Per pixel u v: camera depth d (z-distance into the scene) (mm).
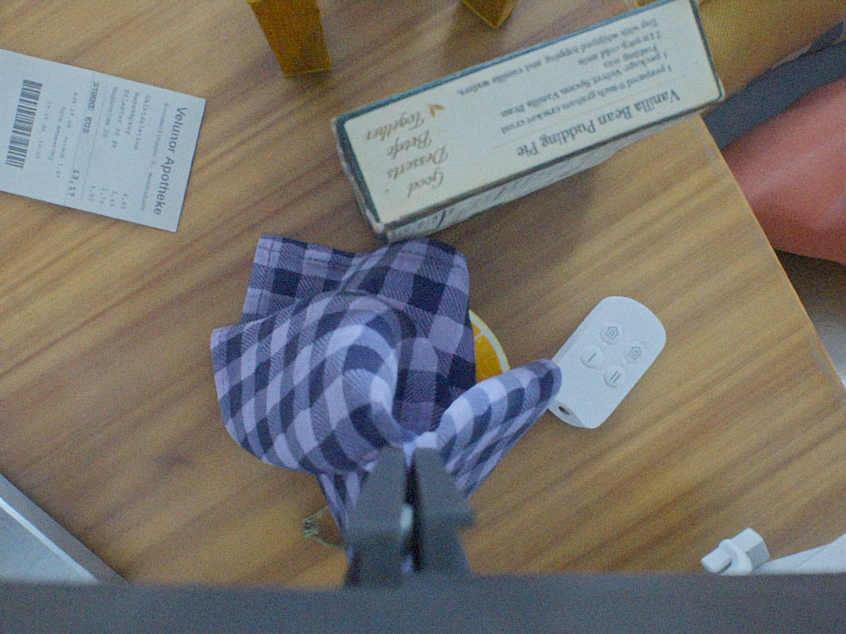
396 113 149
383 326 158
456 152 152
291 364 174
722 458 255
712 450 254
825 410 257
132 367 236
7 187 227
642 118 153
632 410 251
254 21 230
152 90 229
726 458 255
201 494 241
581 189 243
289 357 179
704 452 254
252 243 236
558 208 243
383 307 171
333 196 237
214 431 240
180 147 231
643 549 255
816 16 518
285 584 246
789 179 482
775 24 495
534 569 253
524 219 242
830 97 547
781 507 258
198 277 235
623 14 150
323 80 234
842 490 260
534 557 252
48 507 237
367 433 125
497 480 249
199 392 238
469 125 151
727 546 209
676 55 152
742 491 257
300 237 237
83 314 233
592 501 252
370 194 153
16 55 224
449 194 153
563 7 238
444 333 189
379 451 126
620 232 245
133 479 239
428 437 122
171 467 240
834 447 258
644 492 254
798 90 632
